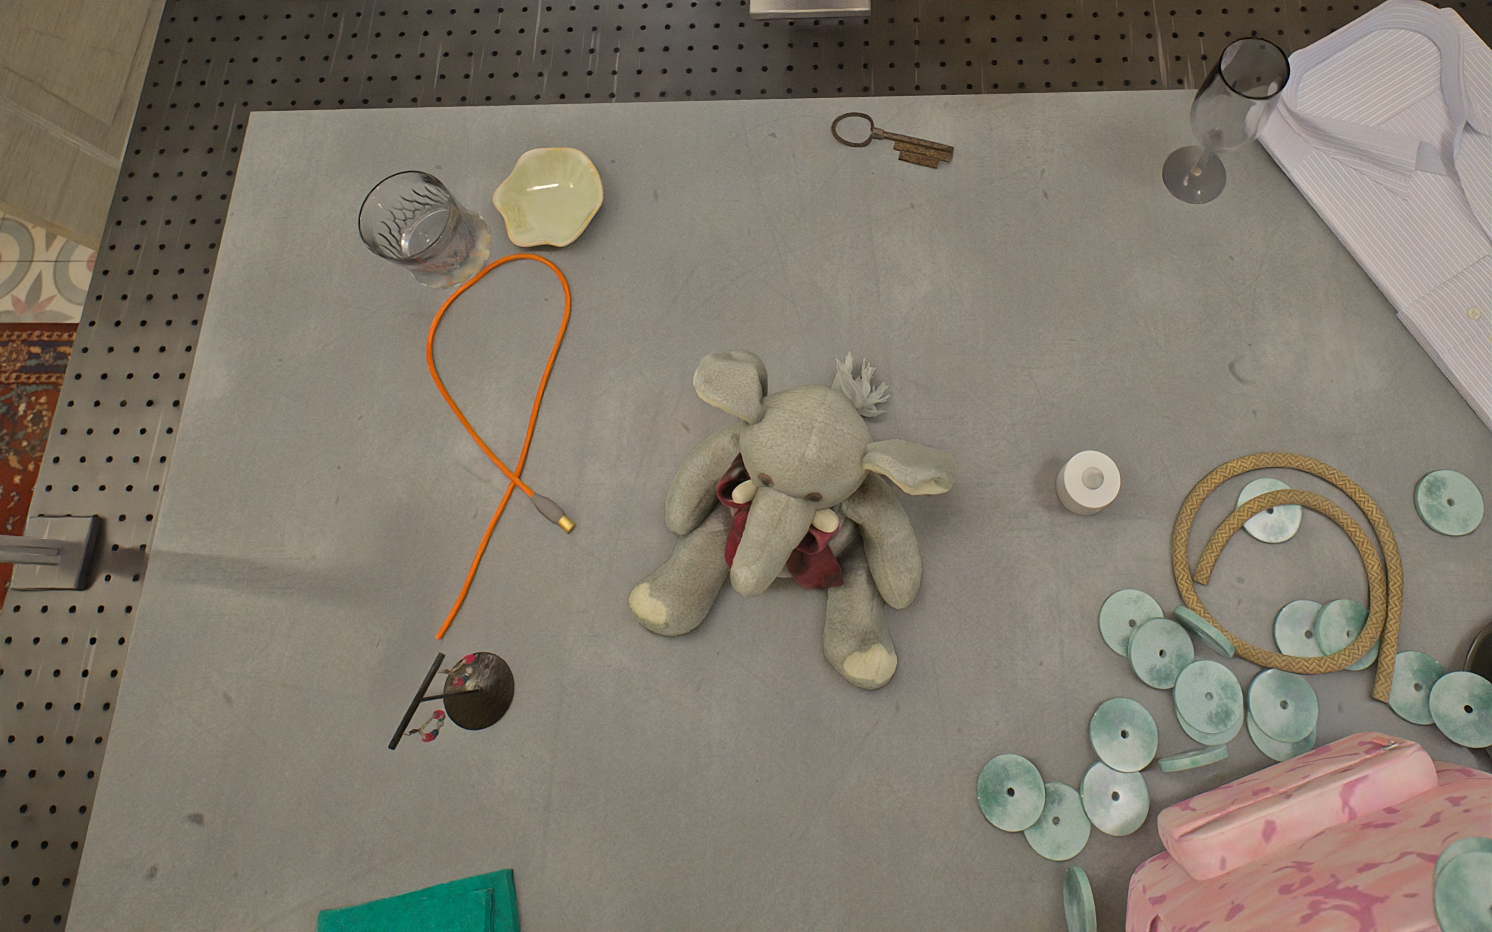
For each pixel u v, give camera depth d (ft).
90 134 5.325
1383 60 3.415
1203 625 2.751
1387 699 2.764
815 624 2.964
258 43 3.738
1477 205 3.200
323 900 2.799
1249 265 3.247
